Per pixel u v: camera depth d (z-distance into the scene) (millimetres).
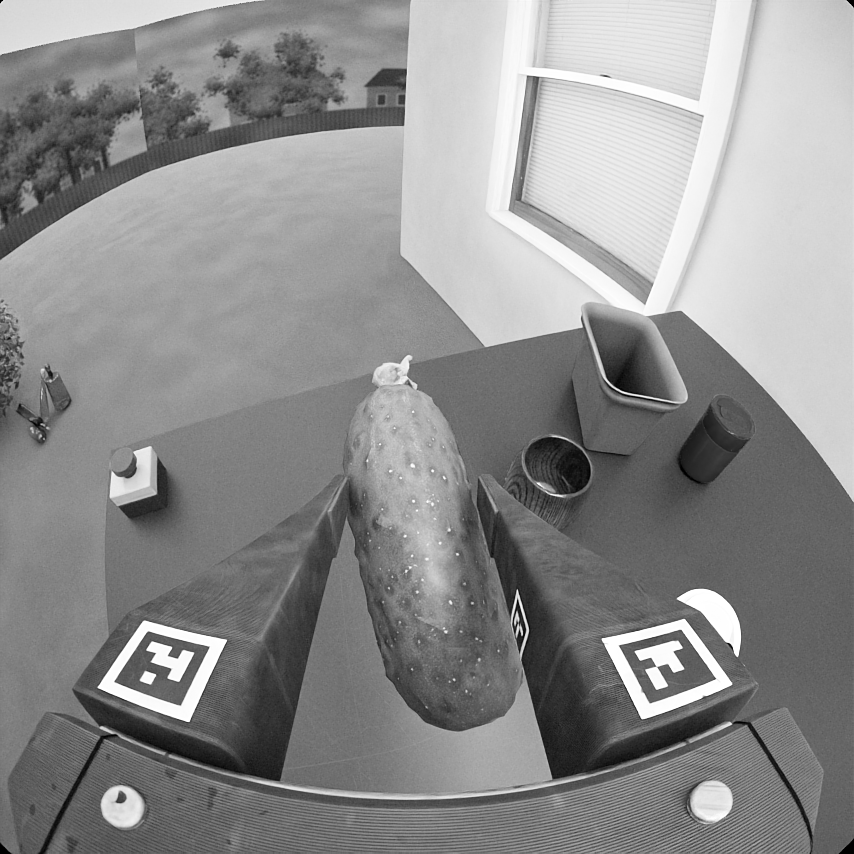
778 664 313
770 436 601
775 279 638
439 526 127
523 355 695
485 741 303
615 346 607
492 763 286
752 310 733
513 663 114
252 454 523
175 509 453
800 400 657
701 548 448
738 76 439
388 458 138
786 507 487
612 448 542
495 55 1154
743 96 474
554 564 81
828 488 512
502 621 123
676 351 755
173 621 55
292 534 95
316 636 371
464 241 1980
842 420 544
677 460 552
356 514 141
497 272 1800
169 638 50
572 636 58
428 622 112
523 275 1625
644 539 461
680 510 490
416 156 2129
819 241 484
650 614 59
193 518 448
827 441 594
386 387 163
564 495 391
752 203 614
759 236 636
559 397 629
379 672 351
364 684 341
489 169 1554
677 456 557
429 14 1349
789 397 688
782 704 271
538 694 64
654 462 548
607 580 73
